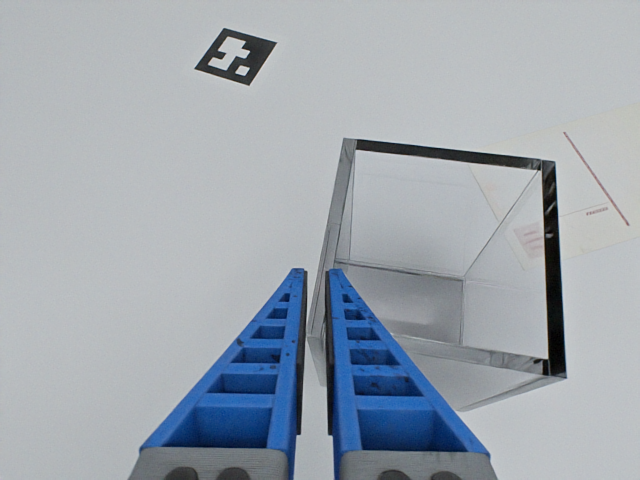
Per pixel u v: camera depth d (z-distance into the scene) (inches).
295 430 3.42
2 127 12.73
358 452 2.47
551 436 8.60
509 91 12.27
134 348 9.79
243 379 3.24
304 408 9.06
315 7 14.14
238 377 3.24
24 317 10.23
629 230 10.31
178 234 10.93
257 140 12.03
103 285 10.47
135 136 12.32
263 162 11.71
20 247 11.02
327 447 8.73
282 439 2.56
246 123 12.30
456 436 2.61
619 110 11.77
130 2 14.74
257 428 2.92
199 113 12.54
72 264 10.74
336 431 2.94
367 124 12.05
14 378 9.65
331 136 11.95
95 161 12.03
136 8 14.60
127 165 11.91
